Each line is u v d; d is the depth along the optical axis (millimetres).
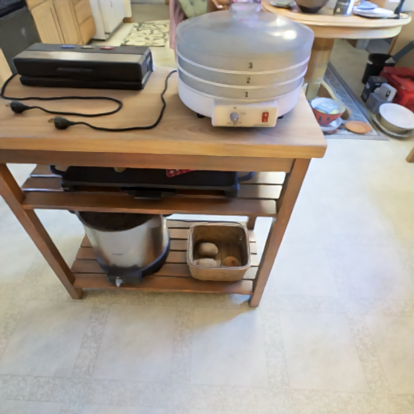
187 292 1337
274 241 928
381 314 1271
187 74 656
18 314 1258
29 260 1452
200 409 1023
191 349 1163
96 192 900
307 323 1240
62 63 783
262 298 1319
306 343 1183
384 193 1822
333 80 3030
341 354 1154
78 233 1576
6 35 2135
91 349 1160
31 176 955
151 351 1157
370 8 1901
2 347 1163
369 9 1904
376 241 1554
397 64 2918
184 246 1362
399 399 1049
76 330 1212
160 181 846
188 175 866
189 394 1055
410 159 2030
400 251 1509
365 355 1152
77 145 669
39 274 1397
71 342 1178
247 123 654
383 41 4000
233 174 858
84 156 716
